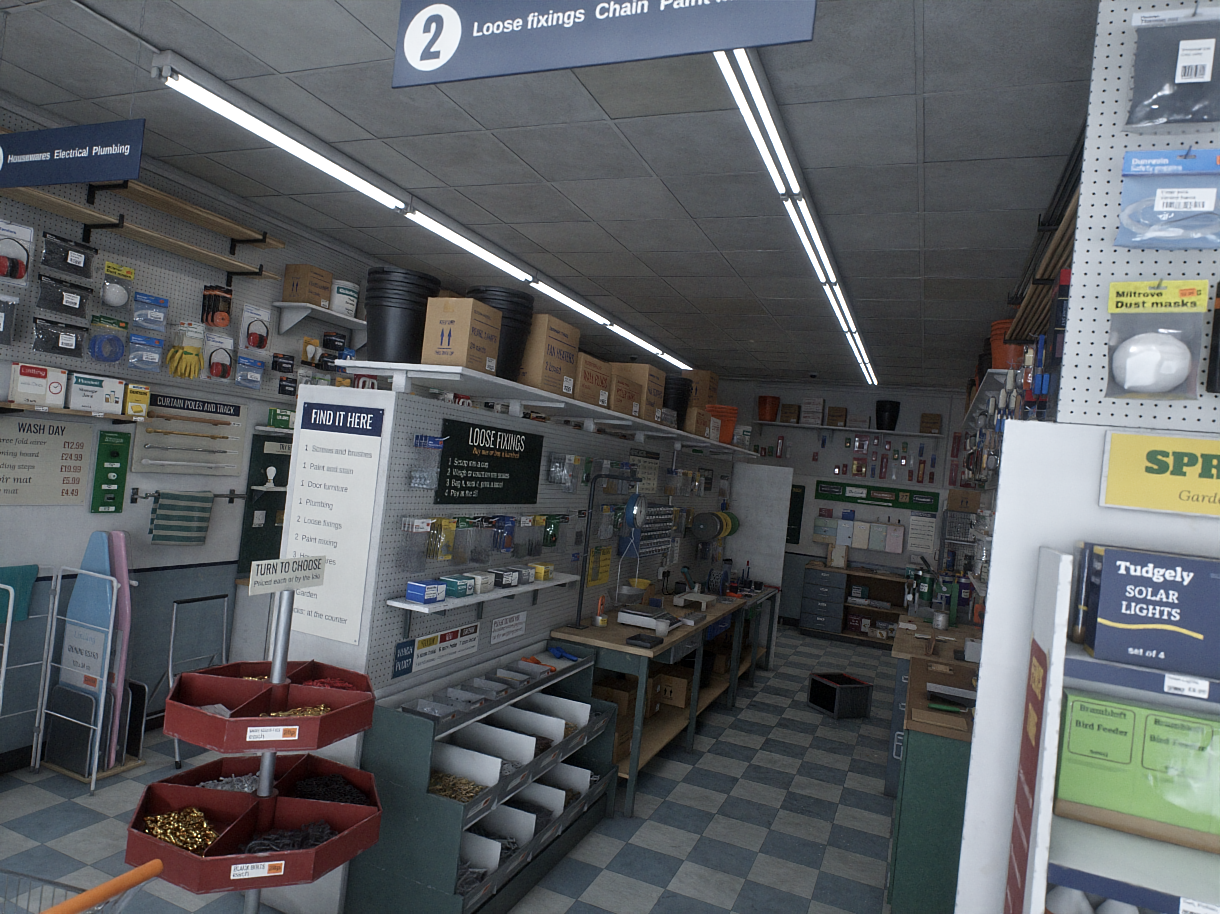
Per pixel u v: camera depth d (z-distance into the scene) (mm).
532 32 1539
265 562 2304
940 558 7644
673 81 2818
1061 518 1647
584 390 3827
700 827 4078
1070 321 1660
